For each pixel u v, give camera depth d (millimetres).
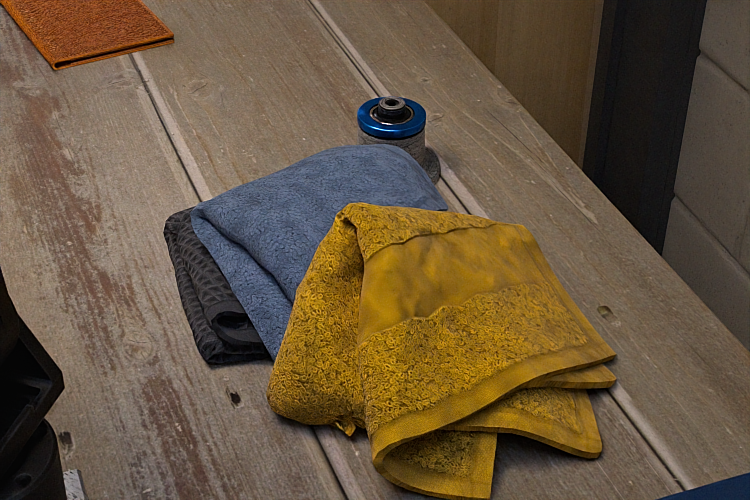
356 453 608
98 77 891
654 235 1722
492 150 825
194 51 923
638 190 1678
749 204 1532
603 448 614
